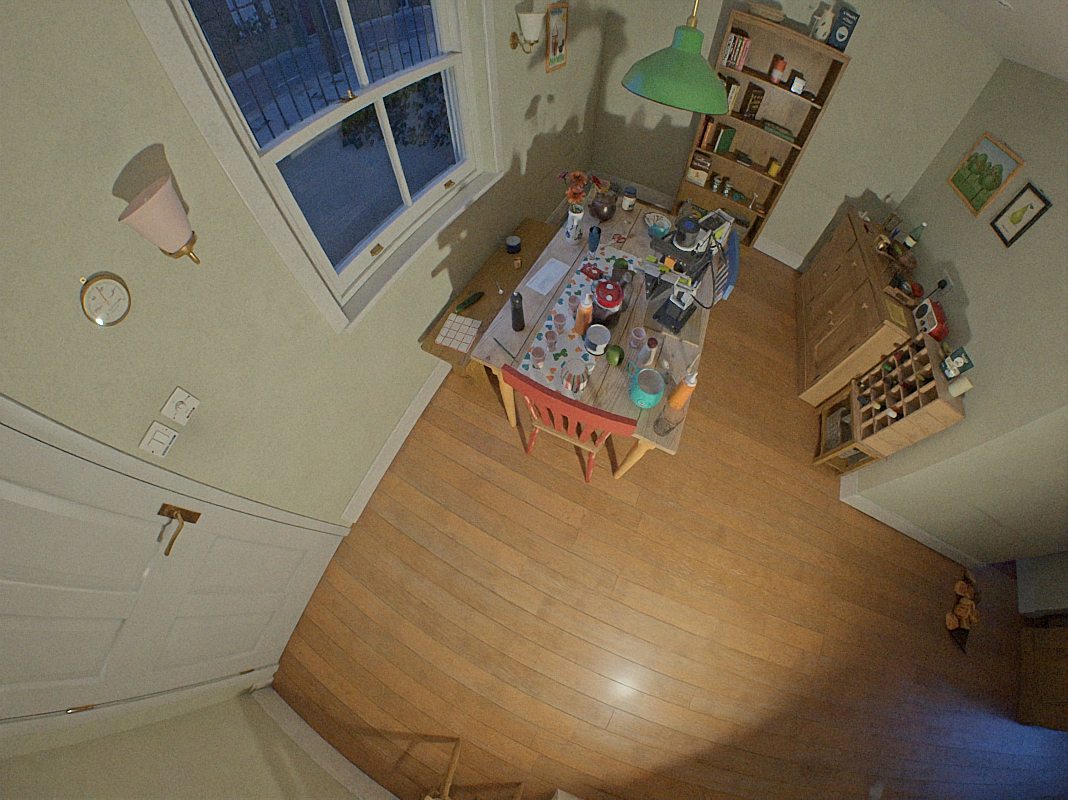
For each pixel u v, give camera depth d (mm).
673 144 2419
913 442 1177
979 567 1259
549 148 2032
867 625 1304
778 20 1198
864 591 1400
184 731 596
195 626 732
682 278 789
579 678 1308
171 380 562
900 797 757
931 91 1002
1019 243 673
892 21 877
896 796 766
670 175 2670
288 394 973
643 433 1084
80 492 364
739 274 2562
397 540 1583
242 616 964
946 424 980
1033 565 1106
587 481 1735
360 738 1103
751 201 2394
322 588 1434
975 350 919
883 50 1036
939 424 1008
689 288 773
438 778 1050
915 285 1328
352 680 1237
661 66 665
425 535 1604
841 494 1676
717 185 2353
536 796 1031
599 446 1376
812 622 1359
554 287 1374
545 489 1734
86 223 277
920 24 780
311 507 1255
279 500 1058
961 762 726
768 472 1773
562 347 1231
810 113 1620
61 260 253
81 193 249
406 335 1523
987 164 821
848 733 1031
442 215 1416
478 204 1609
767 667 1276
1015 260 701
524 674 1314
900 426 1171
